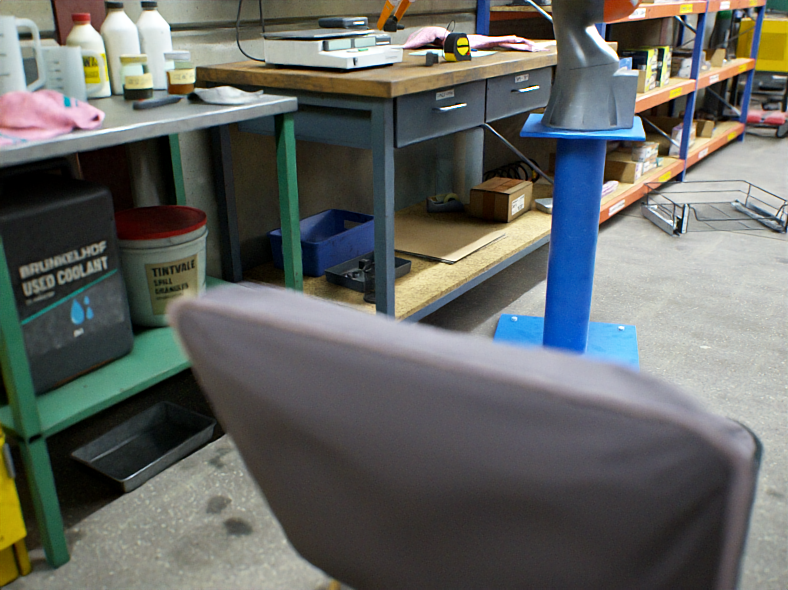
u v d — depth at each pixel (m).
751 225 3.725
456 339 0.765
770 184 4.479
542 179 4.037
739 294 2.901
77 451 1.868
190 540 1.634
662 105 5.823
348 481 0.865
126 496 1.778
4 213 1.429
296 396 0.809
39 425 1.451
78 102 1.488
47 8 1.783
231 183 2.294
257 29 2.330
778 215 3.881
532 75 2.460
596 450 0.654
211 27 2.197
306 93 1.980
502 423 0.695
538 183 3.963
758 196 4.230
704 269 3.157
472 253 2.600
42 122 1.403
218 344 0.845
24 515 1.717
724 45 5.892
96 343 1.656
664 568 0.721
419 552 0.912
